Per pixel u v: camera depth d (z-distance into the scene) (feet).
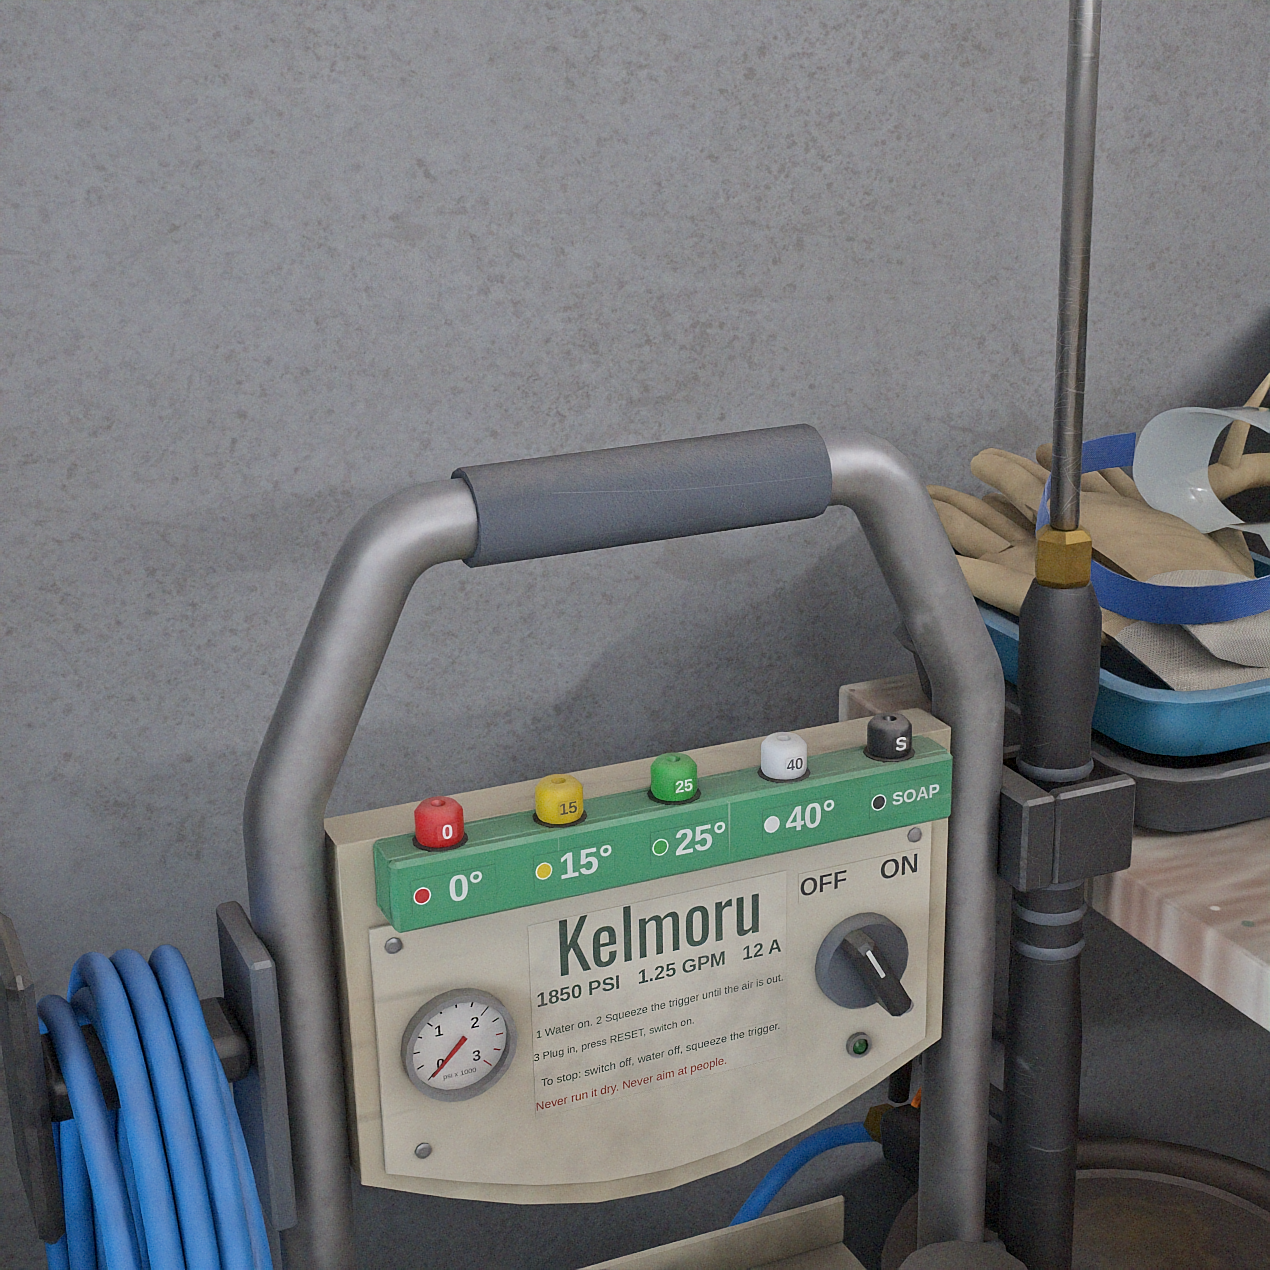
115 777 3.842
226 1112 2.560
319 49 3.599
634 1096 3.001
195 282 3.633
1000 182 4.205
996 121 4.161
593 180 3.865
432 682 4.037
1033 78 4.165
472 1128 2.908
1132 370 4.469
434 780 4.102
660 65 3.850
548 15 3.739
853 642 4.393
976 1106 3.270
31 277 3.523
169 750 3.867
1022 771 3.192
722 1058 3.041
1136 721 3.354
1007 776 3.160
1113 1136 4.762
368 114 3.665
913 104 4.077
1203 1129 5.238
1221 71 4.334
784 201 4.030
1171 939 3.199
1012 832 3.113
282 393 3.752
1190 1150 4.703
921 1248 3.147
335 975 2.829
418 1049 2.826
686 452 2.758
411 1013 2.815
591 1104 2.975
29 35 3.410
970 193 4.186
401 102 3.682
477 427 3.918
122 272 3.579
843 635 4.378
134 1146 2.502
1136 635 3.567
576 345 3.948
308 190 3.663
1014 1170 3.394
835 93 4.005
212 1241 2.481
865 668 4.425
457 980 2.828
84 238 3.538
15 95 3.428
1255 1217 4.478
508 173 3.797
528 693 4.126
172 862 3.935
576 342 3.946
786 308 4.100
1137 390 4.489
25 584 3.672
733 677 4.302
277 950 2.723
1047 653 3.098
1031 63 4.153
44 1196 2.625
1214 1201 4.535
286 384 3.750
